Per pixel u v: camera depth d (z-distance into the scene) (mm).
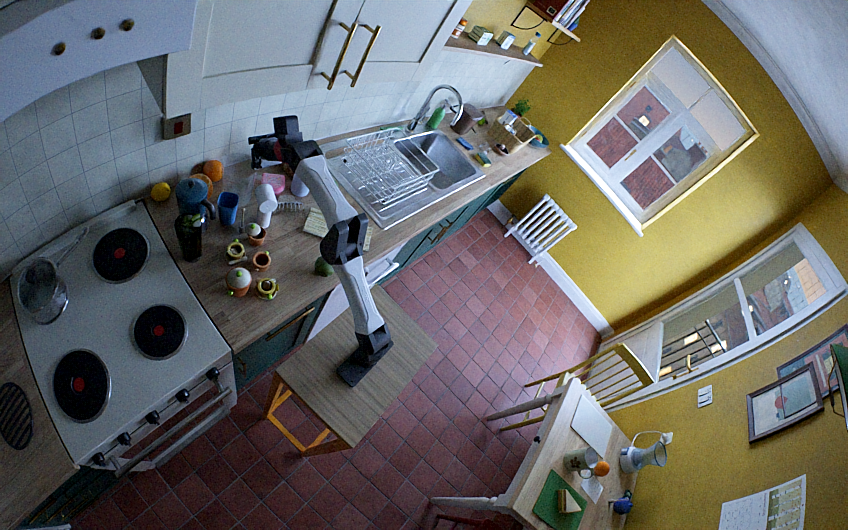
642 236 2634
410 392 1954
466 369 2245
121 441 535
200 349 739
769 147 1664
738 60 1530
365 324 830
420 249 2098
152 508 943
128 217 775
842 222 1122
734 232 2114
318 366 874
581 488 1259
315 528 1291
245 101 898
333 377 880
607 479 1355
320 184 727
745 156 1826
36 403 392
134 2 179
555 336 2899
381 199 1369
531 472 1194
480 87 2138
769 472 794
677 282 2598
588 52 2194
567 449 1342
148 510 925
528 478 1173
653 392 1946
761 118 1615
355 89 1269
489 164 1956
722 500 912
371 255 1189
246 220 1001
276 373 816
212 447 1262
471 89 2069
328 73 689
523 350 2607
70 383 485
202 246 878
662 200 2529
